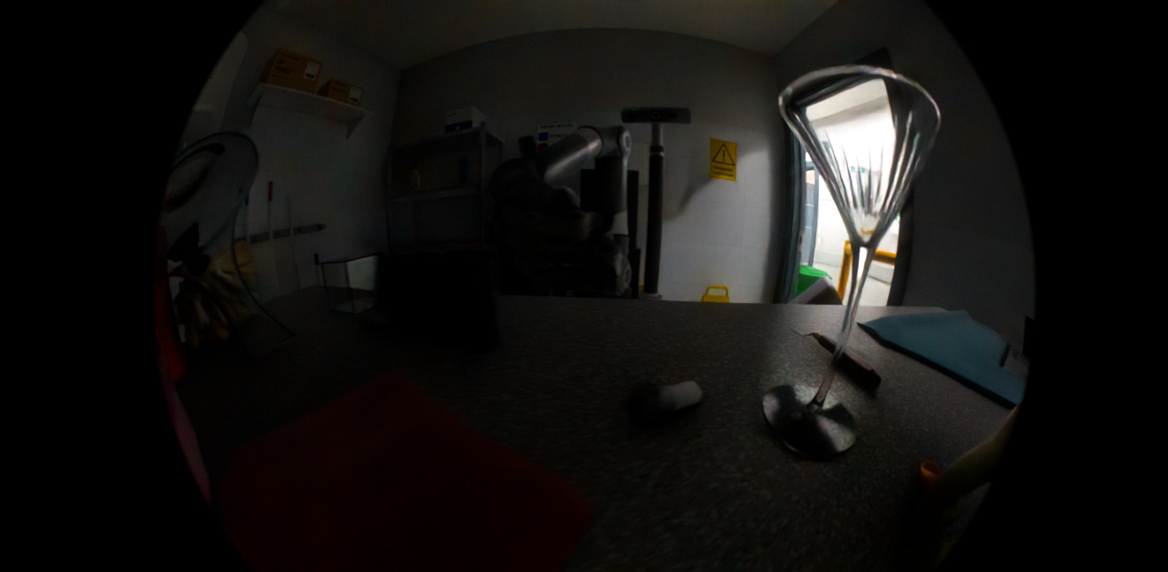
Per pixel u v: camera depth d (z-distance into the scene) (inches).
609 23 47.70
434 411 4.42
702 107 56.02
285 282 31.89
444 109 58.92
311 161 33.57
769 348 8.34
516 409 5.52
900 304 23.48
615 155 25.20
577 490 3.25
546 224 8.60
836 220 80.38
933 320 7.42
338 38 21.88
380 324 8.94
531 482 3.21
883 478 2.04
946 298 13.36
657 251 32.83
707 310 12.60
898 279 24.00
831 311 12.26
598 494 3.47
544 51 53.21
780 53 42.53
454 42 47.93
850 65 21.16
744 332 9.85
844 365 6.46
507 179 14.01
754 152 58.27
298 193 32.23
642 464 4.10
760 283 68.73
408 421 3.97
